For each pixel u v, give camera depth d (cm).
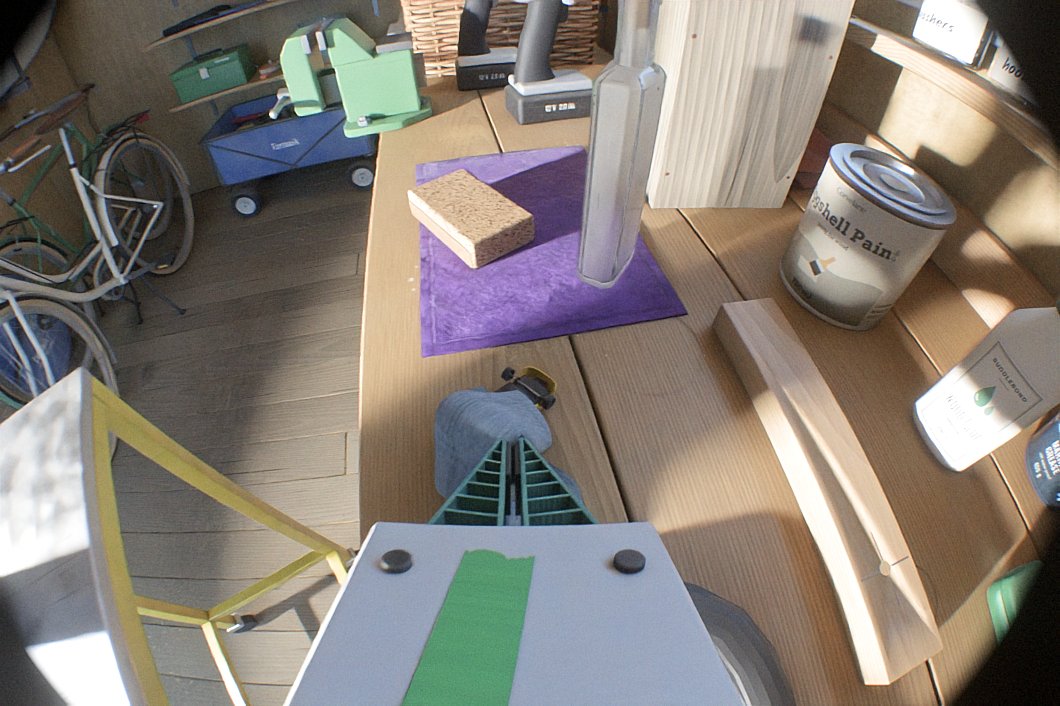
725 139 34.1
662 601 6.4
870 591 15.9
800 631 17.1
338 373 138.8
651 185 39.4
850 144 27.0
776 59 27.8
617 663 5.2
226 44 170.2
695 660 5.0
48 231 119.8
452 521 12.3
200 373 140.6
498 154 47.5
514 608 6.4
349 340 147.7
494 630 5.9
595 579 7.1
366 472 24.5
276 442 122.7
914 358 27.5
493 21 68.6
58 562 19.7
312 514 108.5
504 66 60.6
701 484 23.1
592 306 31.8
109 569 21.6
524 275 34.2
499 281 33.9
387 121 54.0
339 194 211.5
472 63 59.8
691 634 5.6
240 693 62.7
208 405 131.7
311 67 47.1
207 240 195.3
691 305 31.9
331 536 104.6
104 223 125.4
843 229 25.4
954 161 31.0
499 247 34.6
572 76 51.4
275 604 92.1
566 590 6.8
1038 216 22.8
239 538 103.0
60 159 150.2
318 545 78.5
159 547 99.2
